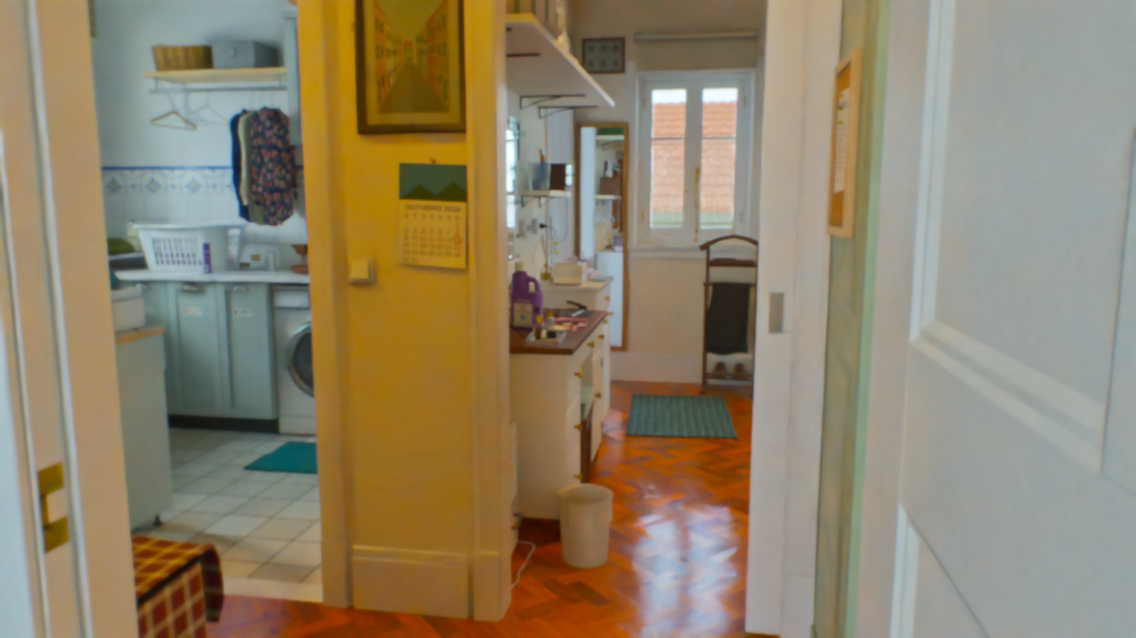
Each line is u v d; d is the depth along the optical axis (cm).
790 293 228.4
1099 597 27.4
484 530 248.6
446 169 234.8
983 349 41.6
